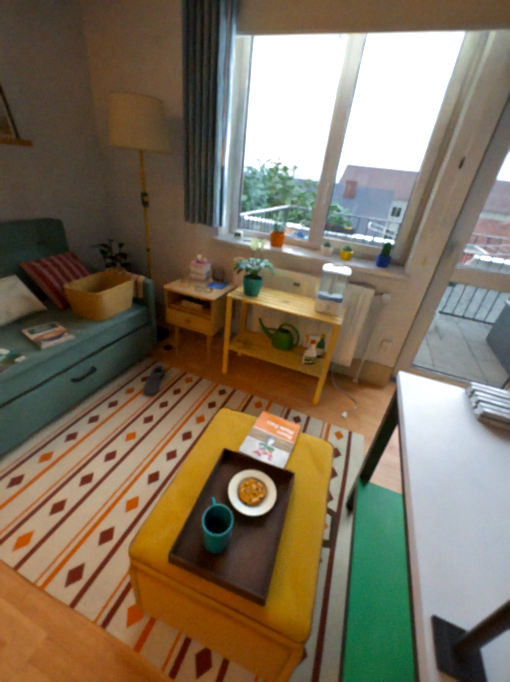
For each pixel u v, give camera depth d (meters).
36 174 1.949
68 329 1.657
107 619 0.955
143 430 1.633
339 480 1.490
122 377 2.004
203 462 1.010
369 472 1.220
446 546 0.536
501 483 0.669
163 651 0.906
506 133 1.523
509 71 1.343
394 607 0.876
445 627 0.426
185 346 2.436
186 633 0.880
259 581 0.726
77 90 2.041
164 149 1.810
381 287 1.951
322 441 1.156
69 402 1.626
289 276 2.029
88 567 1.069
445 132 1.646
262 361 2.363
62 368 1.522
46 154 1.971
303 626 0.674
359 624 0.834
